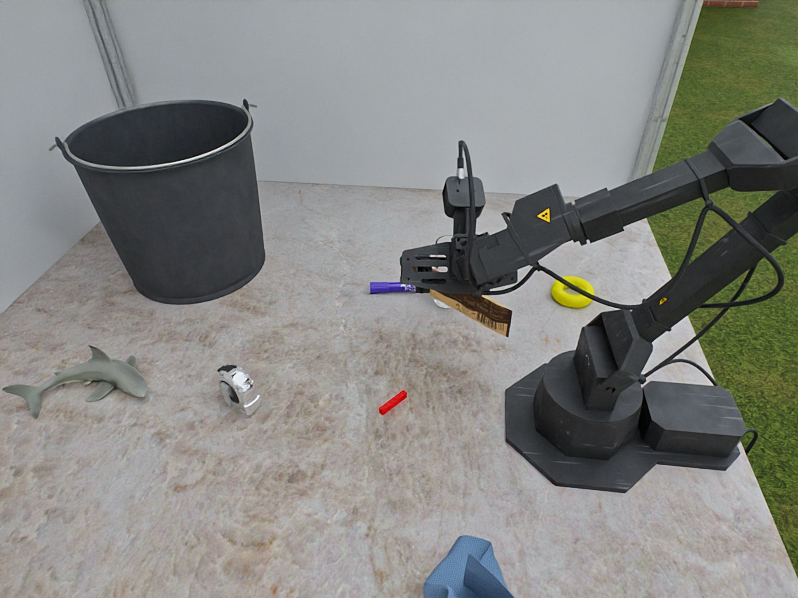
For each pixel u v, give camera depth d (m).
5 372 0.830
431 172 1.245
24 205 0.970
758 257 0.533
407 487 0.672
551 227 0.537
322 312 0.933
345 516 0.643
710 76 4.559
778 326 2.136
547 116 1.130
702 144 3.485
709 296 0.568
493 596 0.542
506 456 0.705
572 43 1.037
